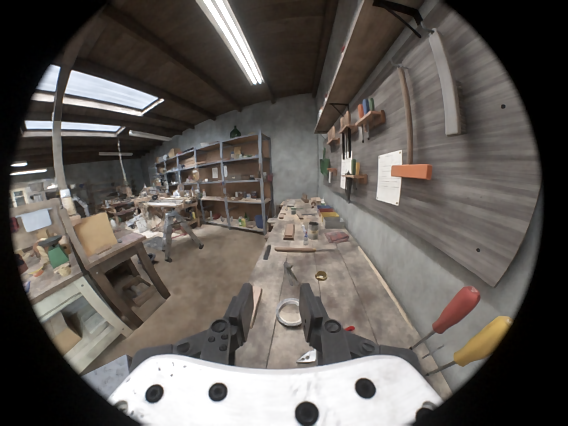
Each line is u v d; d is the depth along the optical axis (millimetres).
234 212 3228
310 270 527
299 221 1131
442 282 153
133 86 791
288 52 971
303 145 2284
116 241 616
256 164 2681
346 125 622
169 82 1116
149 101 1372
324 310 65
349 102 689
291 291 418
